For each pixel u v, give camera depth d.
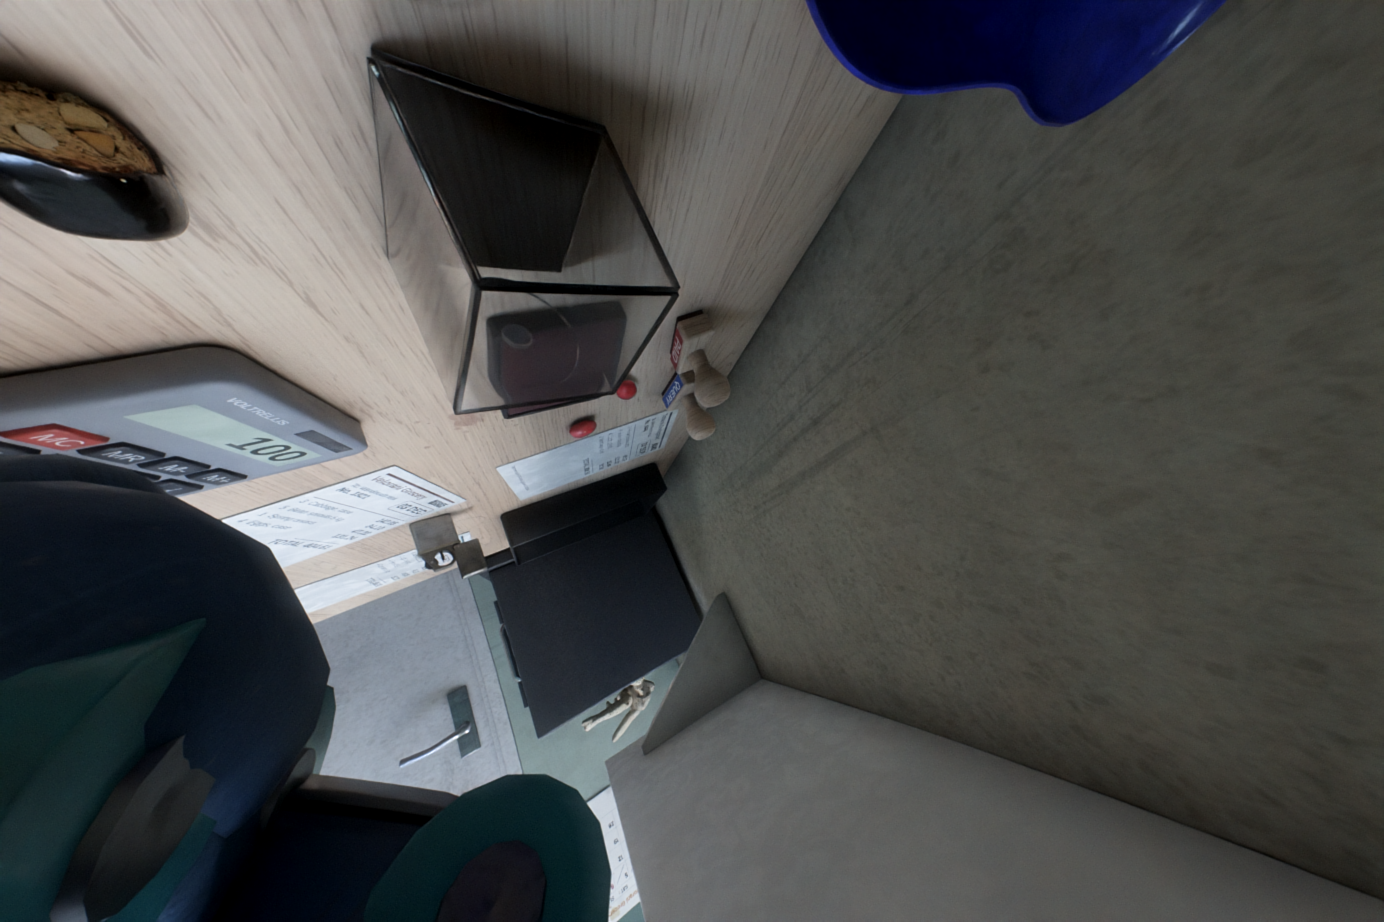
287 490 0.363
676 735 0.697
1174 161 0.195
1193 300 0.200
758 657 0.746
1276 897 0.236
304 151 0.171
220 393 0.226
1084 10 0.094
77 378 0.215
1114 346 0.221
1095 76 0.101
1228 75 0.182
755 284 0.361
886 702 0.468
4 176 0.136
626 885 1.193
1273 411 0.194
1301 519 0.199
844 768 0.424
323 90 0.159
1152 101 0.196
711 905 0.352
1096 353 0.227
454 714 1.239
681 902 0.370
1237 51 0.180
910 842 0.322
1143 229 0.205
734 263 0.323
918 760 0.393
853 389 0.358
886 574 0.398
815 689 0.598
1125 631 0.260
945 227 0.265
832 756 0.449
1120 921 0.243
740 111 0.222
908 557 0.368
